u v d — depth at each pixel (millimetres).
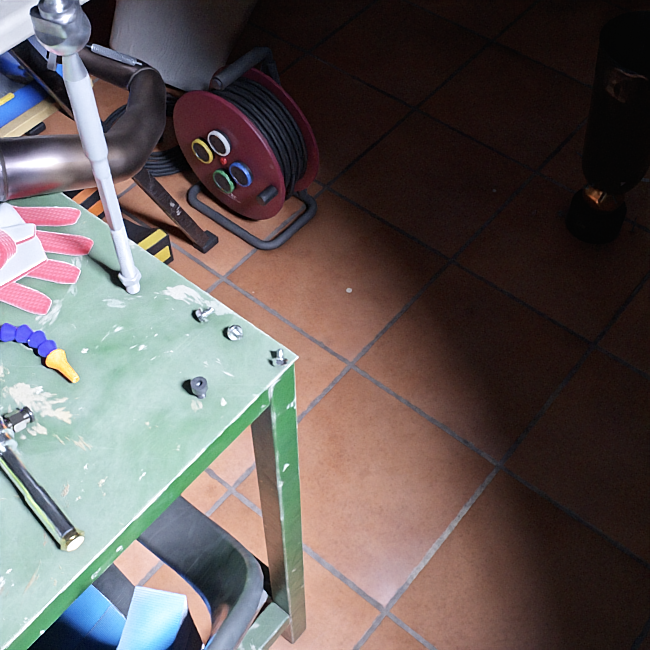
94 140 640
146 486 677
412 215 1787
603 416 1515
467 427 1504
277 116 1583
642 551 1376
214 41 1958
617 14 2170
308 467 1461
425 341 1607
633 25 1501
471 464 1464
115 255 811
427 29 2139
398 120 1951
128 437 702
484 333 1617
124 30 1874
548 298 1663
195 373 736
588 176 1633
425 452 1477
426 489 1438
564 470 1457
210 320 768
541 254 1726
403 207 1799
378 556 1373
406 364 1579
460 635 1302
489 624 1311
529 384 1553
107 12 2183
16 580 635
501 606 1327
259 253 1730
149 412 715
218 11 1902
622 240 1746
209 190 1764
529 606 1327
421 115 1960
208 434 703
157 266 803
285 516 951
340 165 1870
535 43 2106
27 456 692
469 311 1646
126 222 1759
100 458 691
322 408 1527
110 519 662
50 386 730
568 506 1420
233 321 767
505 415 1517
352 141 1912
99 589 921
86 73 601
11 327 747
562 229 1763
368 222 1776
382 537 1391
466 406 1528
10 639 611
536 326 1626
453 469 1459
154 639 566
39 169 810
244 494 1434
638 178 1601
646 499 1426
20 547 649
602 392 1543
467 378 1561
